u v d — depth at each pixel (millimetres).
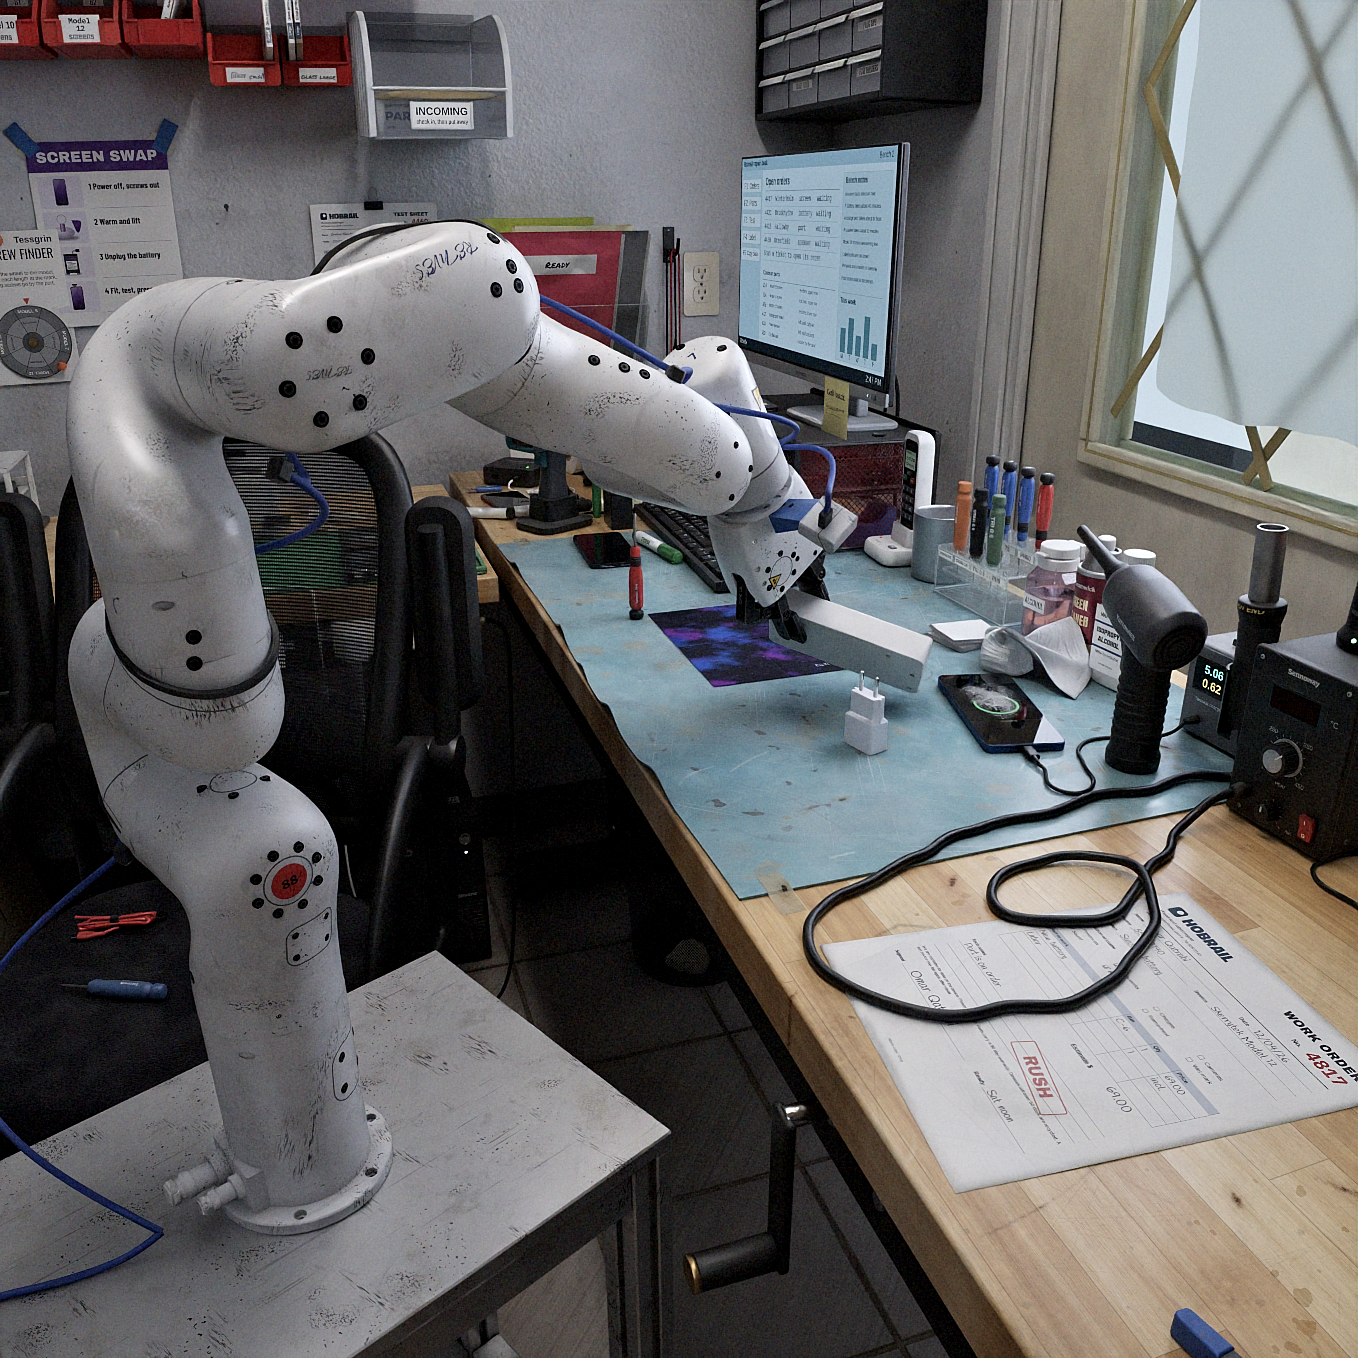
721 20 2013
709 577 1458
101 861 1475
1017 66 1575
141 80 1767
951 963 738
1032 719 1064
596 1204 804
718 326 2219
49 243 1803
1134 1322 492
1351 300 1162
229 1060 714
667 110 2042
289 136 1865
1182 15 1339
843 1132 651
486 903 2016
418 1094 876
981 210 1729
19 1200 771
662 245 2128
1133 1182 566
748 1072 1790
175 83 1784
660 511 1758
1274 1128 598
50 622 1360
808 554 1038
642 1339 895
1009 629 1188
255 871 654
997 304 1703
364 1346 674
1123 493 1551
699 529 1655
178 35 1609
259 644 638
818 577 1074
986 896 803
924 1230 563
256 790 678
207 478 605
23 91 1720
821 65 1810
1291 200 1216
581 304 2008
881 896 812
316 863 684
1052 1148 588
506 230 1967
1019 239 1648
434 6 1862
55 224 1799
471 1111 860
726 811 923
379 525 1325
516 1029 948
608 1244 882
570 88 1977
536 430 761
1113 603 954
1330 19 1134
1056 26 1532
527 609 1465
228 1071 720
